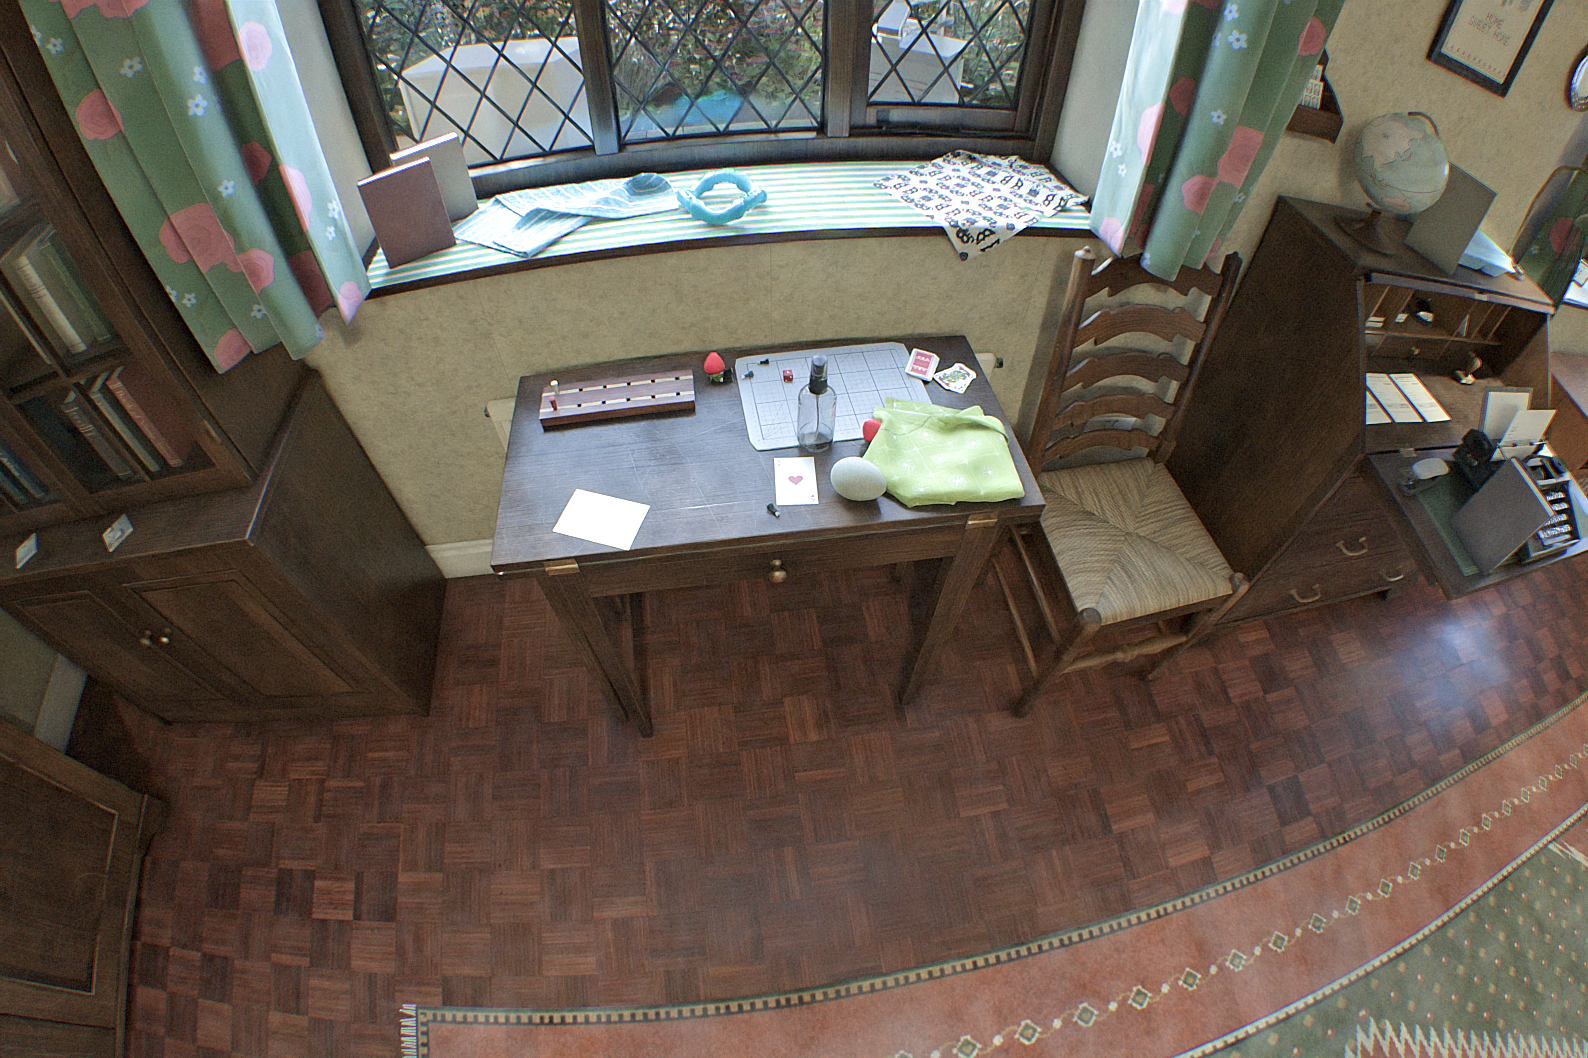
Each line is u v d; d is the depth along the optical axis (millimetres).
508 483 982
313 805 1369
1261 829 1333
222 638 1124
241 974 1106
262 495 947
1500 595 1690
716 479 984
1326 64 849
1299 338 1126
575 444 1027
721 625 1683
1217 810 1371
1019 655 1629
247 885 1233
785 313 1259
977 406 1041
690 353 1306
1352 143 988
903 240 1156
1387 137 825
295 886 1249
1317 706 1509
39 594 916
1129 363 1222
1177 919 1228
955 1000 1166
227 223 668
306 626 1138
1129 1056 1066
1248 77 686
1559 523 906
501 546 914
